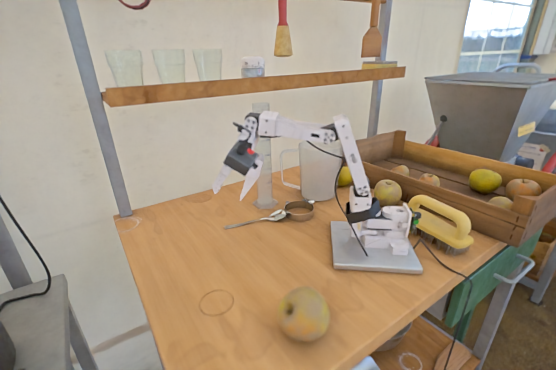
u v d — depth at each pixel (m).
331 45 1.128
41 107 0.707
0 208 0.729
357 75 0.885
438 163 0.979
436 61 1.527
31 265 0.808
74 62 0.713
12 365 0.515
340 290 0.496
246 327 0.434
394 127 1.521
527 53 2.011
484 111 1.053
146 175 0.897
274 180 0.937
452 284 0.528
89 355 0.828
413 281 0.511
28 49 0.661
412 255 0.556
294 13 0.995
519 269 0.872
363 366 1.012
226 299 0.485
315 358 0.387
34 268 0.815
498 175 0.763
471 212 0.644
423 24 1.379
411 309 0.458
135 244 0.635
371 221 0.562
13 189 0.731
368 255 0.559
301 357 0.389
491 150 1.120
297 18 1.008
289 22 0.995
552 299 1.555
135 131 0.839
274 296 0.488
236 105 0.984
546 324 1.416
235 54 0.926
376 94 1.123
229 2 0.866
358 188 0.531
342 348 0.399
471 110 1.087
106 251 0.907
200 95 0.643
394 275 0.526
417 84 1.506
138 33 0.766
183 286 0.515
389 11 1.016
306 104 1.153
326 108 1.220
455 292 0.576
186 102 0.891
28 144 0.717
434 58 1.510
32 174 0.741
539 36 1.927
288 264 0.561
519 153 1.417
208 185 1.025
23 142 0.711
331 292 0.493
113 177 0.700
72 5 0.560
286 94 1.083
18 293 0.691
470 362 1.027
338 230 0.641
